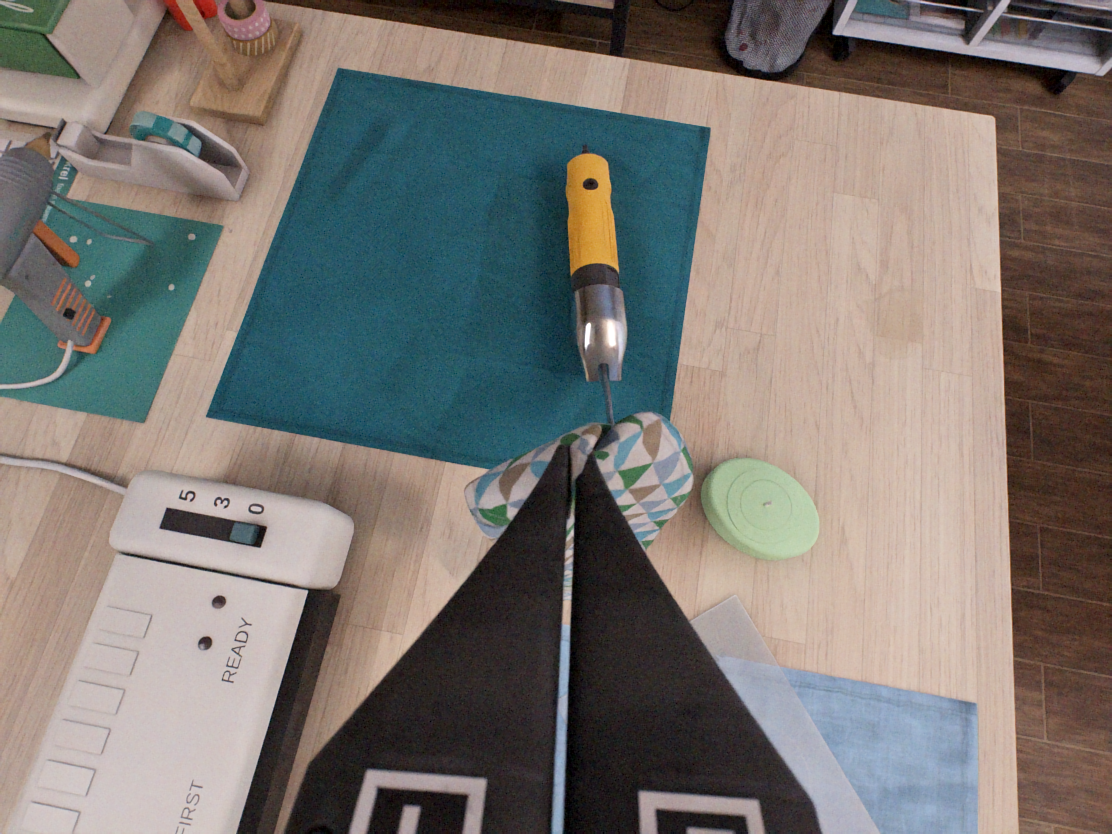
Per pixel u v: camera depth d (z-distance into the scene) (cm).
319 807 8.9
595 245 49.6
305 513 40.1
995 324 53.4
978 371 52.1
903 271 54.8
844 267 54.9
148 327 51.8
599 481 15.2
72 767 35.7
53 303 46.4
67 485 47.9
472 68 60.8
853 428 50.4
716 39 180.4
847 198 57.0
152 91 59.3
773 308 53.5
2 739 42.6
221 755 36.1
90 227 52.3
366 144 57.8
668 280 54.1
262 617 38.4
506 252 54.6
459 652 11.0
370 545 46.9
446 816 8.8
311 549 39.7
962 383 51.7
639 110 59.6
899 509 48.5
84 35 52.9
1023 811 122.4
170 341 51.5
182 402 50.1
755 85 60.8
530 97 59.9
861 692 44.3
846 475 49.2
